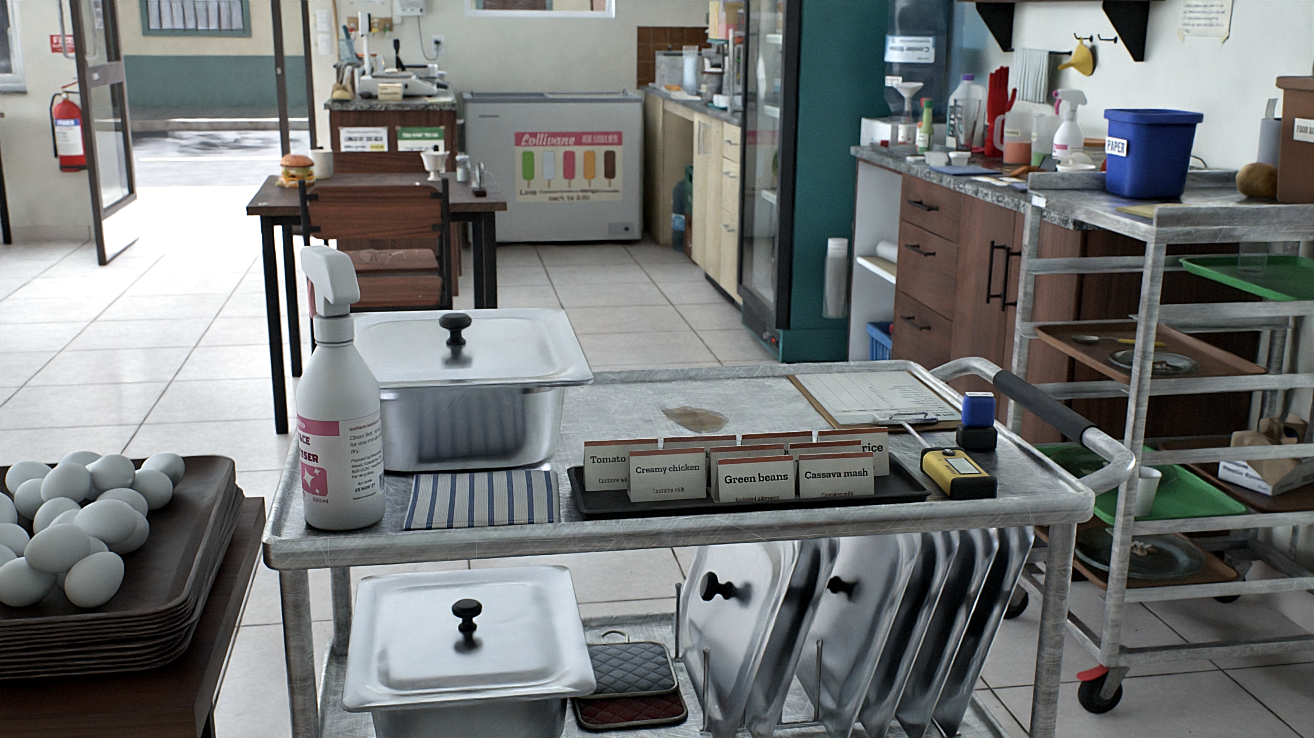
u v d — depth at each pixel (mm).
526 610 1525
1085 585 3134
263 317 5775
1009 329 3278
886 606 1384
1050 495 1213
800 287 4914
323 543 1100
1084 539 2762
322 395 1108
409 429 1264
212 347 5258
